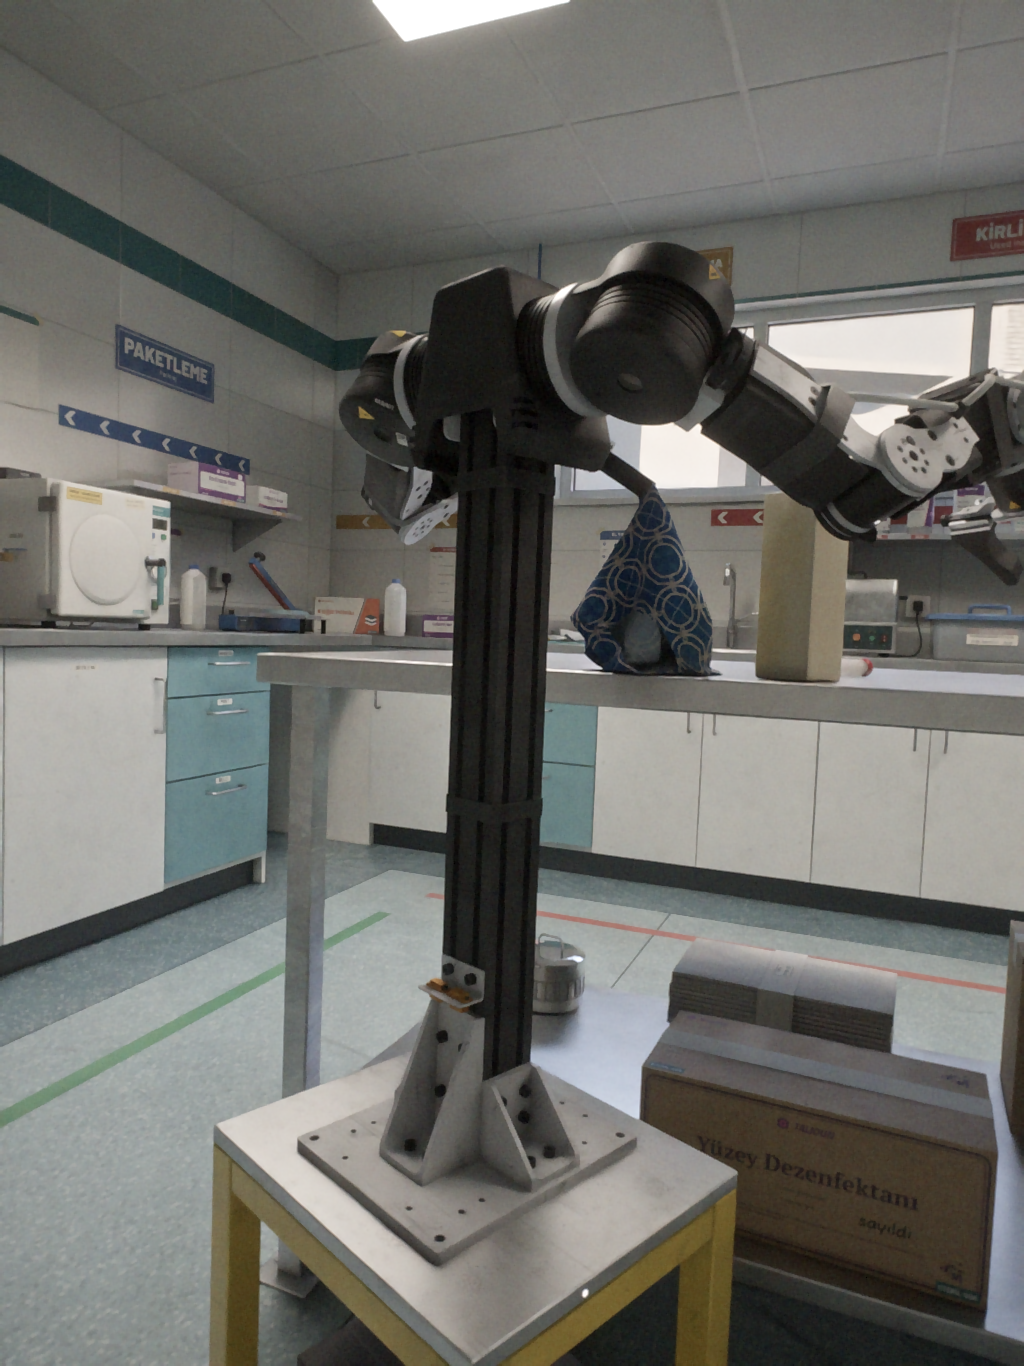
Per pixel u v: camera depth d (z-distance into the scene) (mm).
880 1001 1478
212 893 3060
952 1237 995
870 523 730
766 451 694
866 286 3586
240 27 2662
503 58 2759
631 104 2973
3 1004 2160
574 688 1051
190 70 2881
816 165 3308
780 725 3162
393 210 3797
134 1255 1330
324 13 2587
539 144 3238
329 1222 709
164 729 2675
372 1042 2037
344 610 4214
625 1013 1723
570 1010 1716
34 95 2908
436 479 1093
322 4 2550
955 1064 1565
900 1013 2311
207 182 3616
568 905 3117
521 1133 814
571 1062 1518
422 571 4401
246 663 2999
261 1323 1210
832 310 3722
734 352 665
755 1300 1287
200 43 2743
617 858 3473
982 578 3468
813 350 3794
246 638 3021
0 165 2814
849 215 3599
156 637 2647
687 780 3297
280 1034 2059
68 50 2802
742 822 3226
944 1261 1000
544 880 3419
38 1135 1625
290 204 3778
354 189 3627
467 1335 601
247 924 2796
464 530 790
